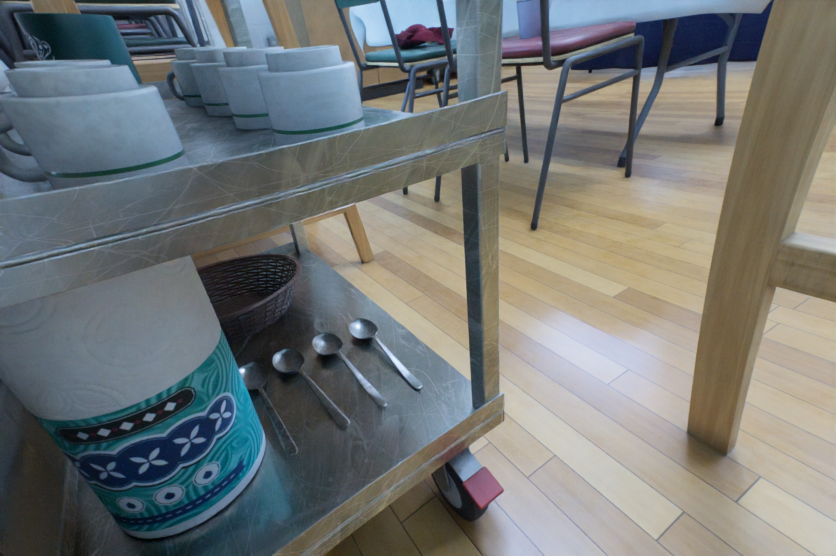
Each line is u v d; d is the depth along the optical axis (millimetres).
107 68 281
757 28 2607
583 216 1292
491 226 388
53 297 305
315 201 280
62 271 223
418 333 893
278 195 266
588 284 981
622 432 646
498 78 331
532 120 2430
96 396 346
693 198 1304
